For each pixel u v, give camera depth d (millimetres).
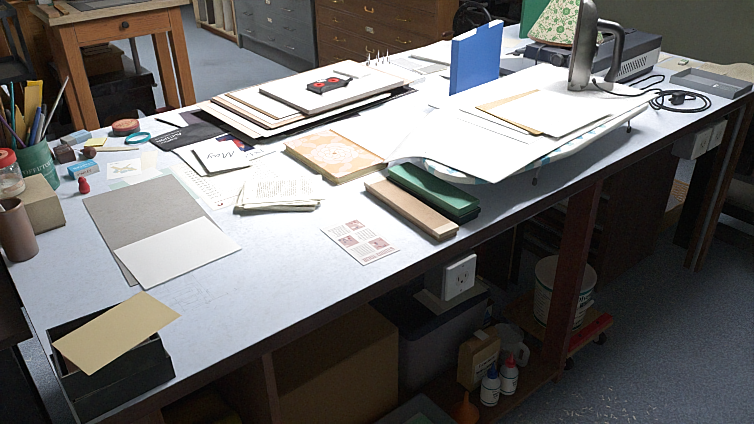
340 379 1537
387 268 1138
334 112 1742
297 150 1539
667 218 2773
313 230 1254
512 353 1774
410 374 1795
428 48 2341
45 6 2812
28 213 1218
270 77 4647
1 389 1094
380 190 1349
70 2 2951
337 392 1551
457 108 1564
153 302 915
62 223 1271
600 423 1817
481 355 1787
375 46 3805
